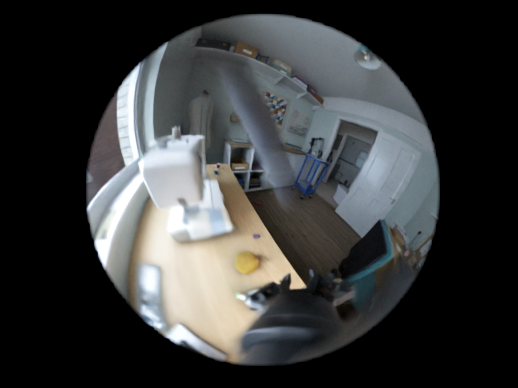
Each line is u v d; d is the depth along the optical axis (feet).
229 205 1.497
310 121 6.759
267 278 0.746
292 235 3.941
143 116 0.758
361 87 1.894
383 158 2.876
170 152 0.450
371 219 3.738
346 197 5.329
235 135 4.989
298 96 4.743
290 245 3.507
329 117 5.378
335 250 3.435
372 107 2.488
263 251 1.000
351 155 12.172
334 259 3.036
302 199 6.603
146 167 0.340
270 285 0.356
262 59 2.212
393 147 2.160
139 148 0.970
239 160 5.407
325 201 7.124
